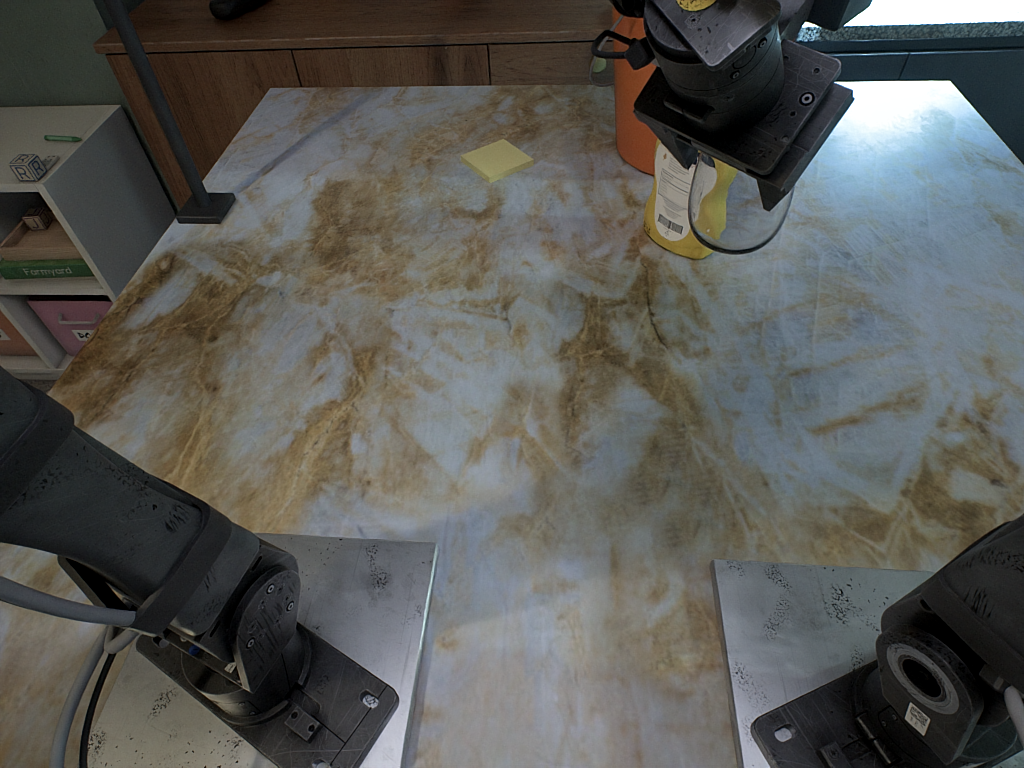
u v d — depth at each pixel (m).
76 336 1.659
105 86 1.476
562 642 0.468
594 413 0.608
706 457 0.569
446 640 0.473
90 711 0.334
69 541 0.236
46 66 1.450
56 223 1.559
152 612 0.285
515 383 0.639
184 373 0.671
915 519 0.519
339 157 0.957
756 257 0.752
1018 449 0.559
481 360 0.662
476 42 1.217
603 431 0.594
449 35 1.211
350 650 0.460
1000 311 0.673
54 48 1.418
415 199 0.870
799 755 0.394
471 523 0.536
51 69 1.454
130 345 0.703
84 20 1.369
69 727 0.325
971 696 0.301
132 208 1.536
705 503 0.538
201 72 1.301
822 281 0.718
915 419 0.585
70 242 1.501
